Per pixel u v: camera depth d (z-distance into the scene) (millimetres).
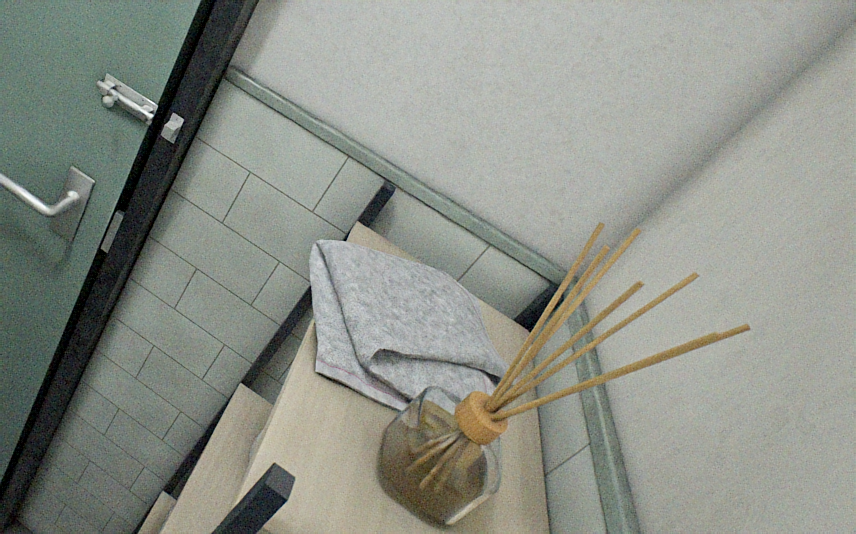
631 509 414
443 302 596
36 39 787
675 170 600
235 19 666
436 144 685
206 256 869
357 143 716
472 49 632
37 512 1344
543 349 639
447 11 627
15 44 804
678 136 587
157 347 983
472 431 399
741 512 346
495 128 653
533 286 692
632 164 613
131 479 1152
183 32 698
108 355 1040
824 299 378
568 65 602
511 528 450
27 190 820
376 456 450
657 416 449
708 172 572
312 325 537
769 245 447
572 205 651
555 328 388
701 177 577
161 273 917
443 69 651
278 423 436
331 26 681
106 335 1022
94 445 1158
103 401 1095
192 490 734
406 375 503
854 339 345
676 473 403
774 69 538
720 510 359
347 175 732
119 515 1216
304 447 429
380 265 596
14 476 1236
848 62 484
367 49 675
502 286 707
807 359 364
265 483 330
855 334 346
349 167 727
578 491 464
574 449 497
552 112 624
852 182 411
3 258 984
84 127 811
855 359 338
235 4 660
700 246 519
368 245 684
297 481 405
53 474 1257
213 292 890
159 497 1063
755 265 448
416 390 497
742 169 528
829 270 387
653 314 523
